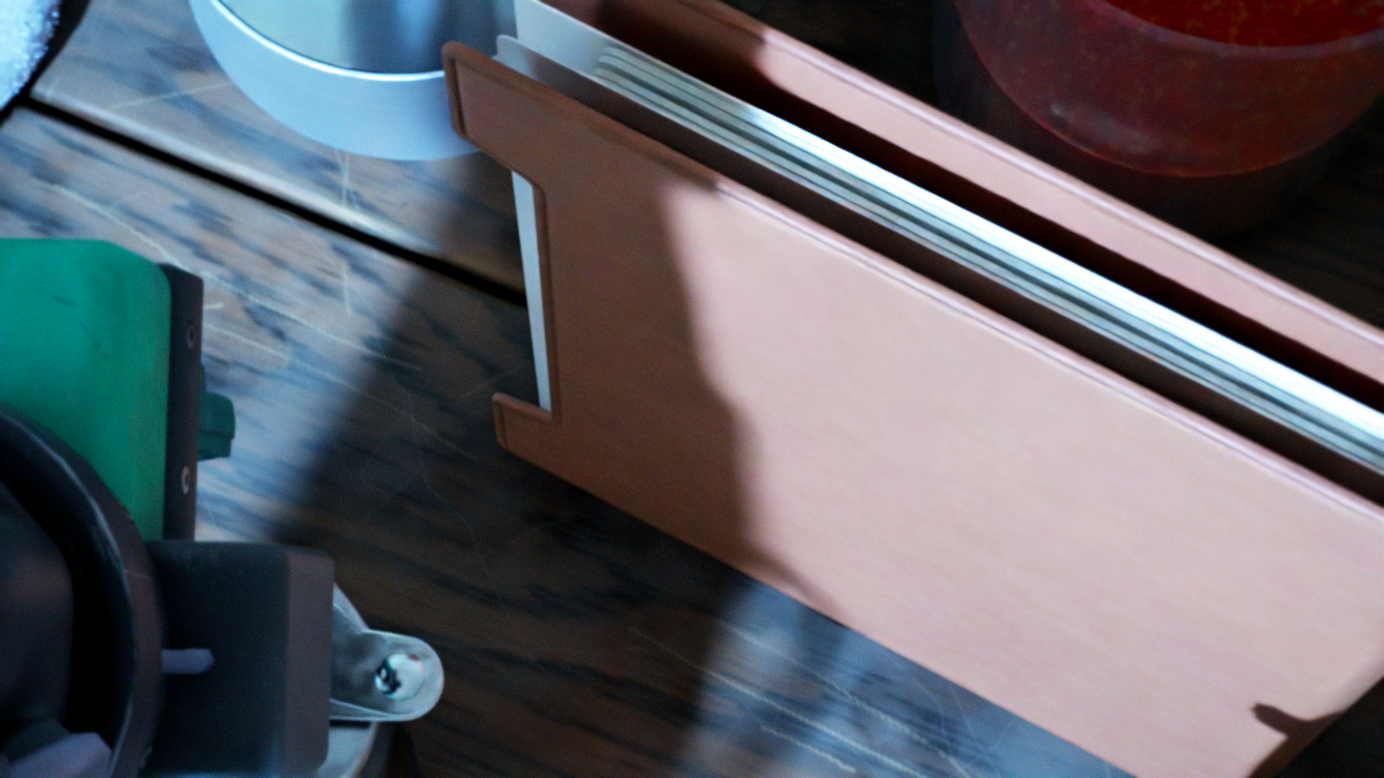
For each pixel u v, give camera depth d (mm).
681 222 536
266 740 439
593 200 548
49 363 436
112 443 437
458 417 745
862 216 522
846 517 649
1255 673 605
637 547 738
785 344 567
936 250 520
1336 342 516
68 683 394
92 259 438
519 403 704
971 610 665
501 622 732
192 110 765
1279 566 542
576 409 678
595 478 723
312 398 746
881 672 731
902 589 678
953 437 567
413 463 742
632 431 671
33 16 745
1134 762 712
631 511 735
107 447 436
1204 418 503
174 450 467
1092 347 524
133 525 431
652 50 549
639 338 608
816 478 634
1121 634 626
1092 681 668
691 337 591
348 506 739
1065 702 695
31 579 373
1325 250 761
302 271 754
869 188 526
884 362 549
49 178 759
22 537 377
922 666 731
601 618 733
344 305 752
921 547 641
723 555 729
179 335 468
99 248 439
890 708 728
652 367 621
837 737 726
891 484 612
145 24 771
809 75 525
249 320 751
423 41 718
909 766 725
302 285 753
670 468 683
